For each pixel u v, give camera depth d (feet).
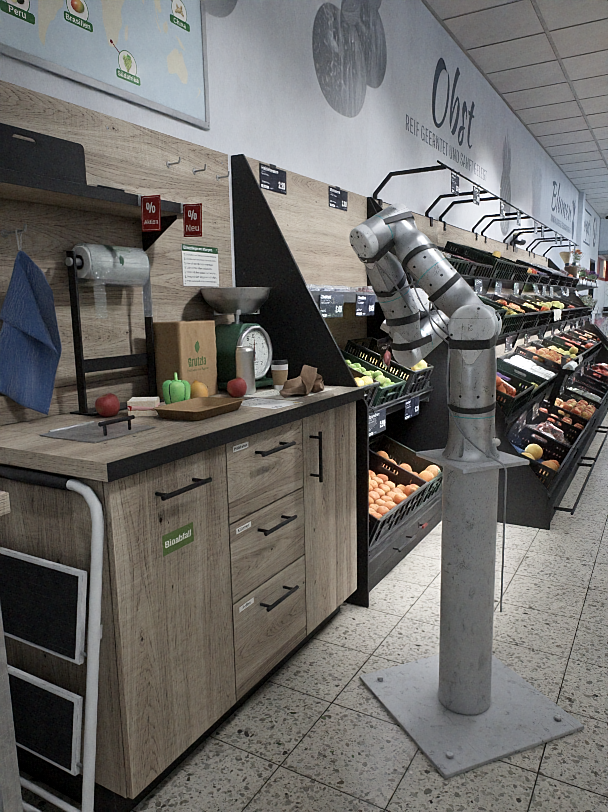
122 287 6.596
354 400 7.299
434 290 5.702
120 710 4.516
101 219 6.292
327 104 10.278
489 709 6.004
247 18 8.256
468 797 4.993
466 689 5.882
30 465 4.483
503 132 20.679
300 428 6.395
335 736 5.731
